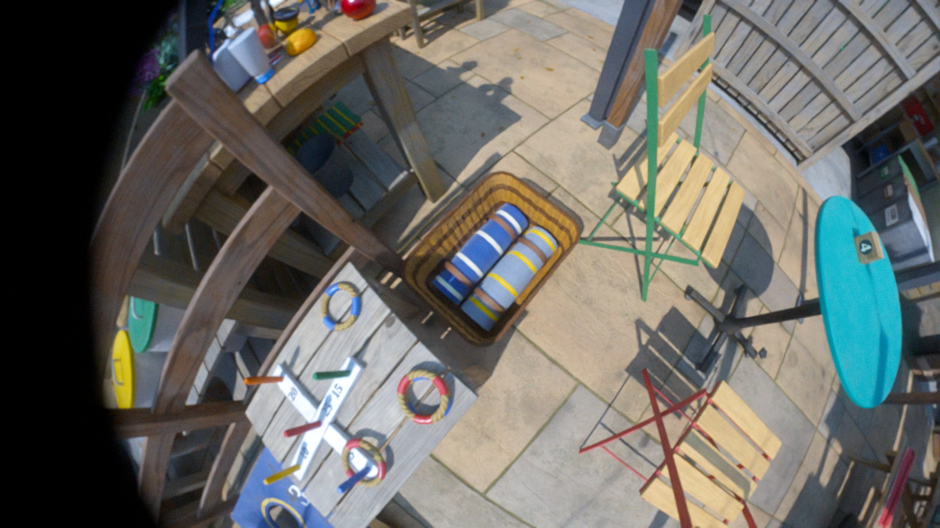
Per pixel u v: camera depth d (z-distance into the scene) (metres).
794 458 1.066
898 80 0.637
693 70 0.454
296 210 0.382
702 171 0.775
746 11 1.045
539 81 1.370
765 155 1.575
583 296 1.098
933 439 1.407
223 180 0.287
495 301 0.899
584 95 1.390
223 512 0.342
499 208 1.051
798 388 1.171
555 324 1.054
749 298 1.239
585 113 1.350
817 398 1.179
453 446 0.876
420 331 0.961
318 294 0.573
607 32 1.649
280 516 0.590
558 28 1.571
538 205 0.956
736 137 1.550
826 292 0.424
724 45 1.421
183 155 0.126
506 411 0.944
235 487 0.545
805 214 1.512
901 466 0.680
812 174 1.677
